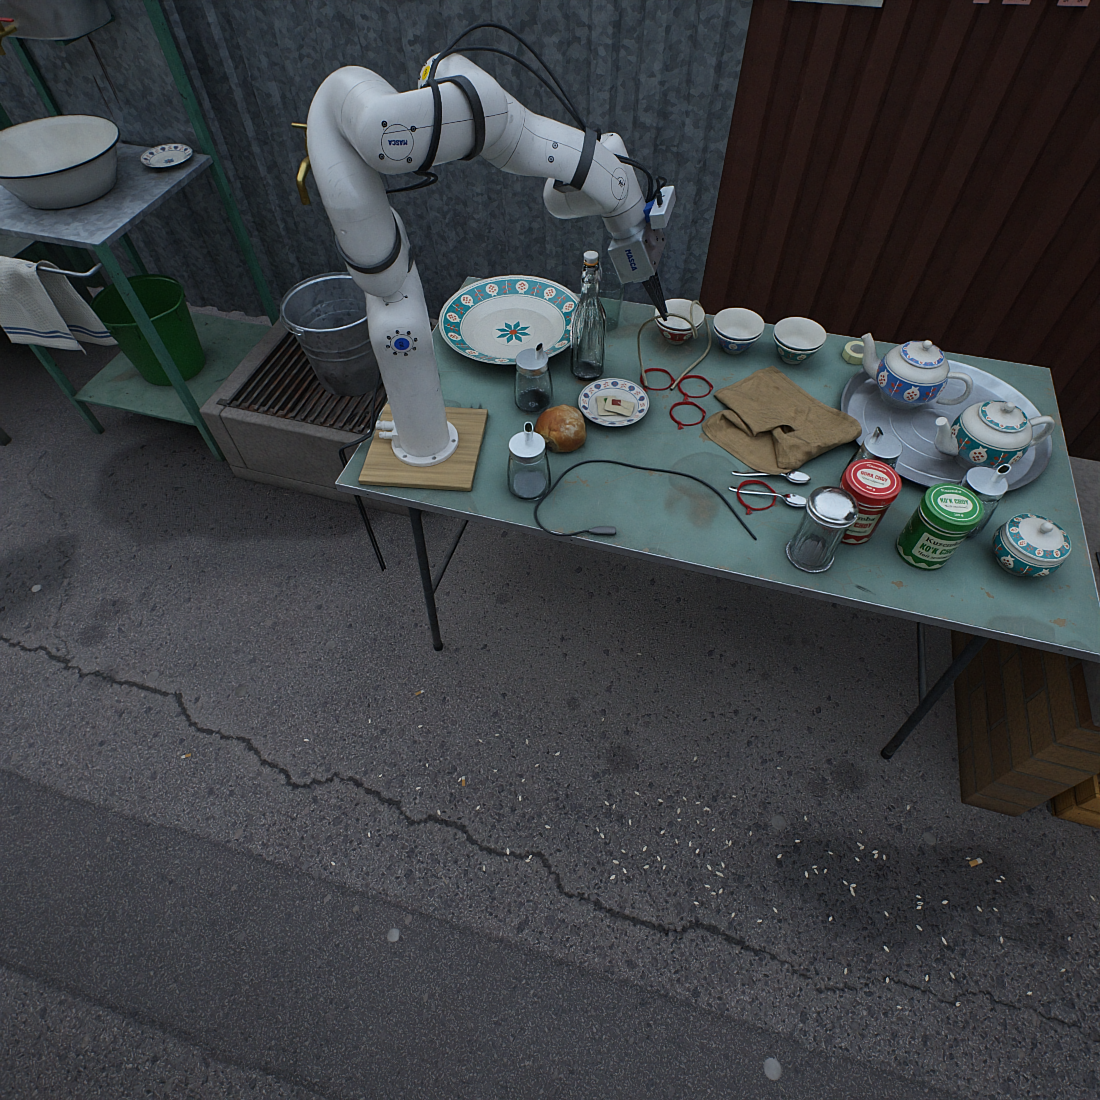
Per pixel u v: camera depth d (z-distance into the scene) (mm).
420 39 1752
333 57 1848
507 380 1433
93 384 2314
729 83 1650
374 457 1286
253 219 2358
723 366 1450
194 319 2526
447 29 1717
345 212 903
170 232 2501
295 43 1850
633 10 1592
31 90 2192
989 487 1094
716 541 1174
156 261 2627
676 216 1918
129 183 1887
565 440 1274
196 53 1964
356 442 1305
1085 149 1541
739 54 1600
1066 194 1617
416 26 1731
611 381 1396
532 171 973
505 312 1566
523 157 959
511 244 2131
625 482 1258
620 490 1246
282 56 1884
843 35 1514
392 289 1006
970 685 1709
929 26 1467
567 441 1275
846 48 1536
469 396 1405
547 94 1768
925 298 1918
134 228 2519
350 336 1867
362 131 792
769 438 1318
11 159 1845
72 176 1730
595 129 986
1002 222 1703
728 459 1289
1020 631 1062
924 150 1644
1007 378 1415
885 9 1452
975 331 1932
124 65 1863
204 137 1946
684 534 1184
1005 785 1495
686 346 1492
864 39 1515
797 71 1595
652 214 1107
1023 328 1898
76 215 1786
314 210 2260
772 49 1561
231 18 1844
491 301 1567
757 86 1625
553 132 956
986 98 1520
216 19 1874
